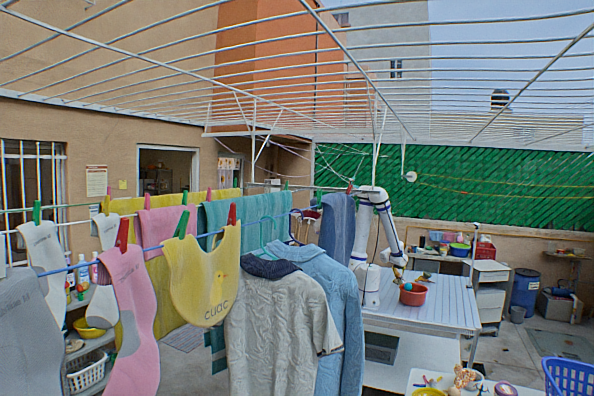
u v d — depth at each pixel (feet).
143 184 21.692
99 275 1.367
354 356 3.021
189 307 1.860
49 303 1.901
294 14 3.015
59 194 7.518
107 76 8.223
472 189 14.133
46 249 1.943
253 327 2.909
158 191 21.025
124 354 1.403
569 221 12.813
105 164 8.522
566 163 12.149
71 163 7.514
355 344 3.021
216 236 2.251
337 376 3.235
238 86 12.133
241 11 11.844
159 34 9.758
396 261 8.057
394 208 15.843
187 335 10.999
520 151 13.012
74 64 7.245
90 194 8.117
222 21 12.271
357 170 16.549
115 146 8.789
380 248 16.056
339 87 21.422
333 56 19.951
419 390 4.531
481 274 10.491
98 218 2.340
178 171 21.806
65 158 7.406
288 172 18.130
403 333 10.272
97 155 8.245
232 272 2.266
